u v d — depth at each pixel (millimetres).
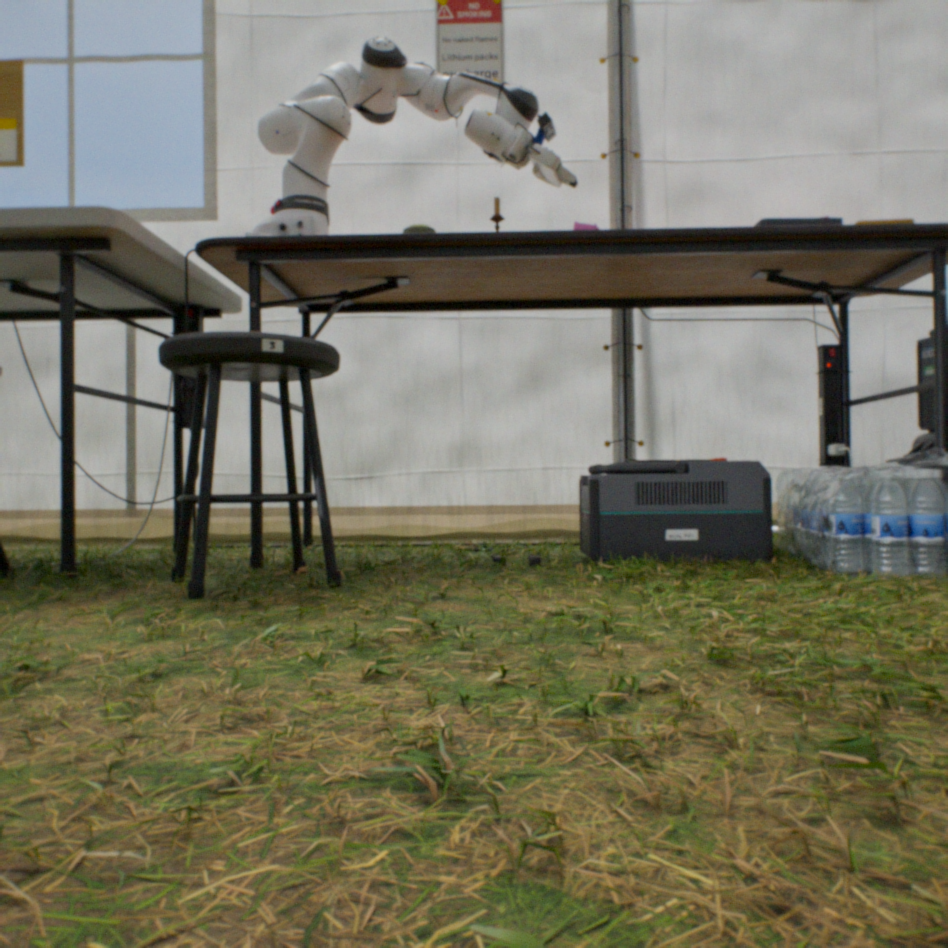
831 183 2221
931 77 2217
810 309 2218
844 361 2113
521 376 2240
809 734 554
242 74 2276
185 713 621
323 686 699
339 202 2263
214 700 658
